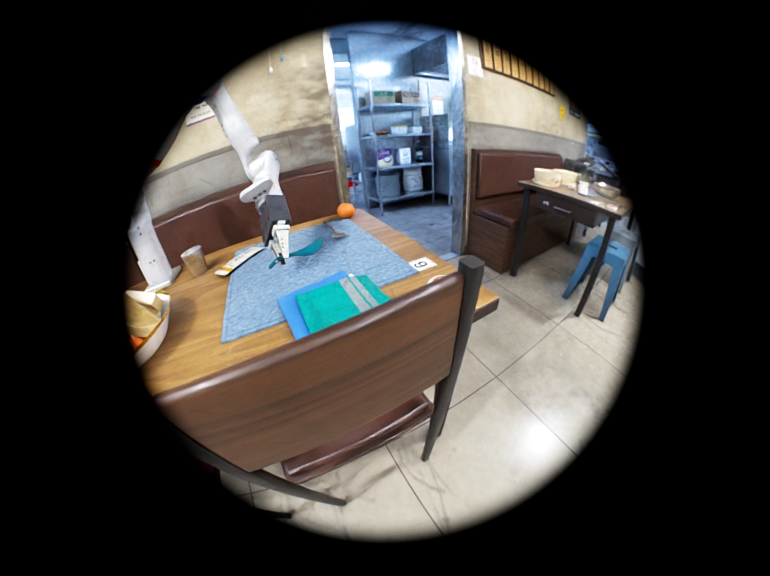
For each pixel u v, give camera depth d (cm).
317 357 18.6
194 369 30.5
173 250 89.0
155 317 34.1
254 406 17.4
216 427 16.2
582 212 98.9
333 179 113.6
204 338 36.7
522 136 167.4
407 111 290.4
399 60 243.7
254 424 18.4
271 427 19.7
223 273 55.5
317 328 35.2
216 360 32.3
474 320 39.2
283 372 17.4
